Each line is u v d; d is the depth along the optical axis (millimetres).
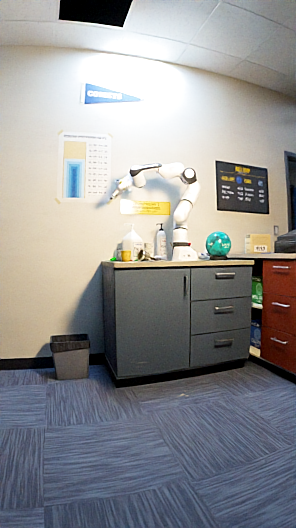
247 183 2933
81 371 2178
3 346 2248
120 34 2193
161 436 1427
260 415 1581
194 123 2735
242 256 2493
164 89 2626
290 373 2021
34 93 2251
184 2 1804
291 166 4702
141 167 2192
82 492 993
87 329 2472
